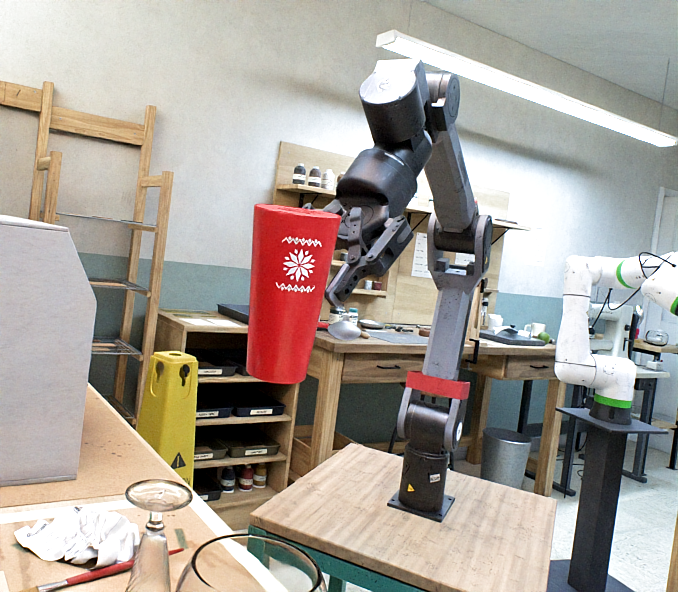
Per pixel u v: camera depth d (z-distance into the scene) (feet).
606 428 7.766
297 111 10.452
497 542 2.711
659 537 10.541
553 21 11.822
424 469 2.899
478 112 12.699
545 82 13.702
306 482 3.121
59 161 7.412
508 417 14.110
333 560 2.519
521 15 11.730
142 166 8.965
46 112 8.222
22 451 2.792
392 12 11.306
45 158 7.793
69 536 2.302
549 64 13.716
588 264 8.291
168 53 9.200
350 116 11.032
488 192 12.979
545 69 13.661
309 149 10.569
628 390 8.065
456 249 2.984
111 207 8.971
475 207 2.926
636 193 15.966
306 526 2.634
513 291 13.793
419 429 2.924
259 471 9.352
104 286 7.862
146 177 8.810
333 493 3.024
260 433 9.698
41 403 2.816
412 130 2.068
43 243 2.757
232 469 9.092
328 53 10.667
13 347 2.732
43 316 2.785
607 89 14.909
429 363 3.004
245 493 9.096
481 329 12.428
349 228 2.007
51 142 8.463
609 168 15.250
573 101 11.094
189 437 5.774
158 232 8.141
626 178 15.670
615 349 13.348
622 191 15.631
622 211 15.713
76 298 2.854
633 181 15.845
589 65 14.000
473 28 12.405
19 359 2.749
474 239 2.900
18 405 2.765
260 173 10.193
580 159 14.613
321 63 10.612
